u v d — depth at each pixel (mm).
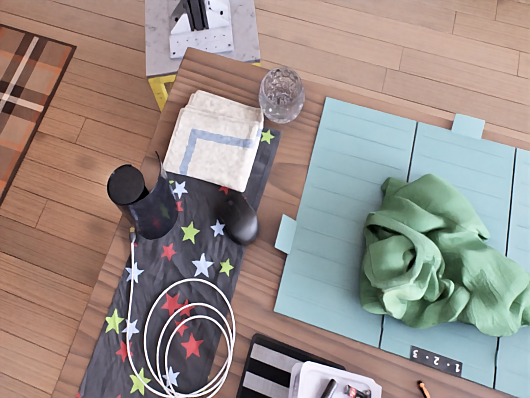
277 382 780
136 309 839
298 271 841
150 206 760
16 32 2039
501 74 1837
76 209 1746
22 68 1972
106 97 1905
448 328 794
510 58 1858
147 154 944
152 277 857
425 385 770
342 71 1883
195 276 853
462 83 1833
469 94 1815
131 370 804
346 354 794
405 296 734
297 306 821
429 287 764
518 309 744
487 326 739
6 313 1628
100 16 2049
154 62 1371
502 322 734
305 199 888
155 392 786
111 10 2058
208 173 898
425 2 1975
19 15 2078
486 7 1948
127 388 794
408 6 1972
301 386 691
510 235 842
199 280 847
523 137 1741
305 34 1954
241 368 796
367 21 1958
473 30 1914
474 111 1789
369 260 777
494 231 846
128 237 887
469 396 761
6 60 1991
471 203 866
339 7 1991
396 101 1823
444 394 764
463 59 1869
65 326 1601
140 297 846
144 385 794
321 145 923
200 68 1007
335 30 1952
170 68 1361
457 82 1836
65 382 804
